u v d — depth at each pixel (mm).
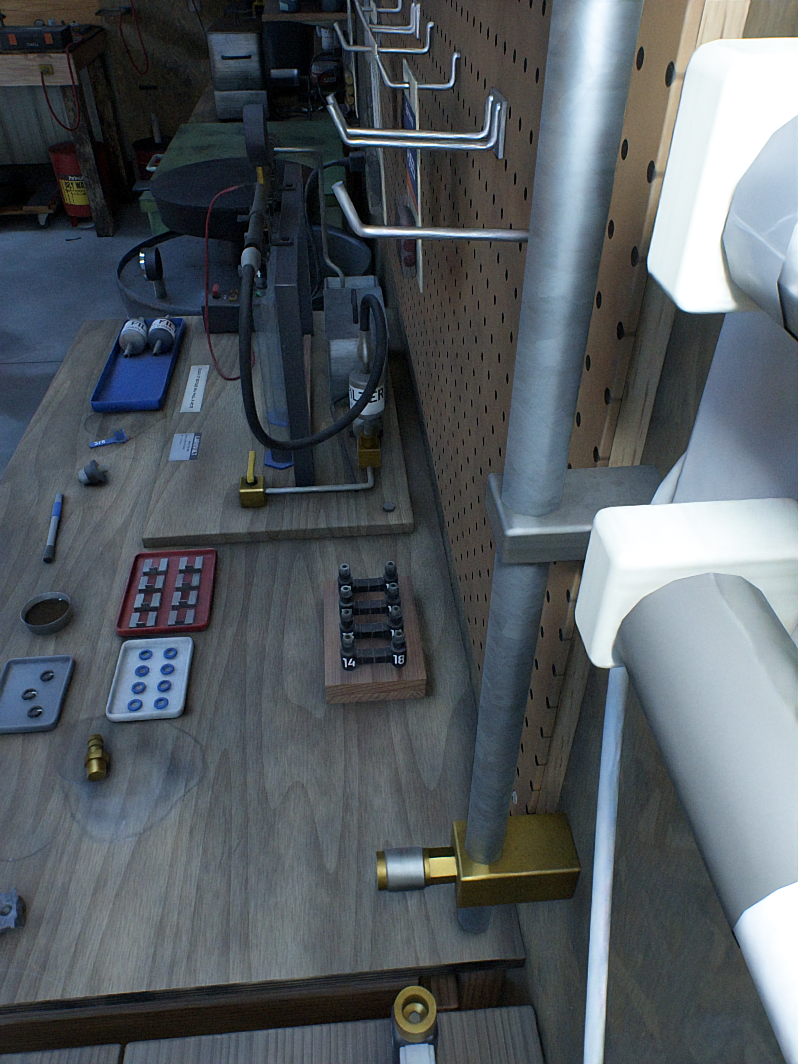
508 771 373
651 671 124
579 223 205
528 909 579
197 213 1540
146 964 594
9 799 702
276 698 787
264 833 675
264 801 699
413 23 750
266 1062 544
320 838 672
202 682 804
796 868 93
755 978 95
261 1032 559
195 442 1117
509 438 259
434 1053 401
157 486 1036
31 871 651
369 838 671
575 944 451
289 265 891
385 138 419
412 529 983
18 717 768
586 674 393
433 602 891
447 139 440
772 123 87
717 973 266
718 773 106
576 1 176
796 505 140
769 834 97
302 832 676
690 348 260
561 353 229
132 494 1052
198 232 1569
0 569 938
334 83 3169
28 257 4171
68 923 618
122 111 4650
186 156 2288
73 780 716
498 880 426
